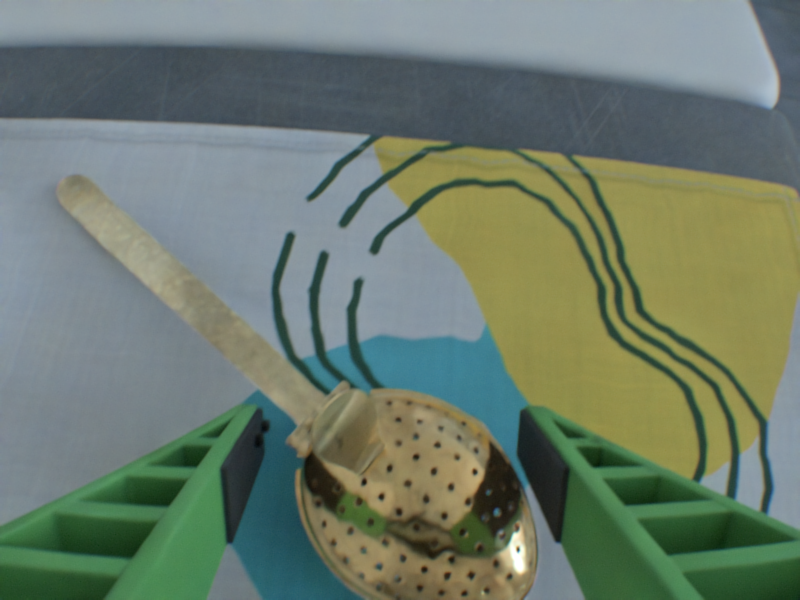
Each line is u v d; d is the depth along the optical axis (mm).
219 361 128
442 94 166
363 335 132
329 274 139
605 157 159
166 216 144
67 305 132
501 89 168
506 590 95
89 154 151
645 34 184
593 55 177
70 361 127
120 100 162
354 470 98
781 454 123
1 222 142
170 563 63
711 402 128
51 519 67
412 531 94
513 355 132
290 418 124
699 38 185
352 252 141
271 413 124
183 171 150
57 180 148
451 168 153
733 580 58
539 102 167
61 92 163
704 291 141
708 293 141
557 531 89
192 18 178
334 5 182
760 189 156
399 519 95
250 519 114
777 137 167
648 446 124
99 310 132
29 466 116
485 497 98
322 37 177
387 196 149
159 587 59
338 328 133
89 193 144
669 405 128
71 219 142
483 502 98
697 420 126
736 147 164
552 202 150
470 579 94
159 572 59
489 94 167
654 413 127
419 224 145
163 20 177
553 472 92
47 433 119
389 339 132
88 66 168
